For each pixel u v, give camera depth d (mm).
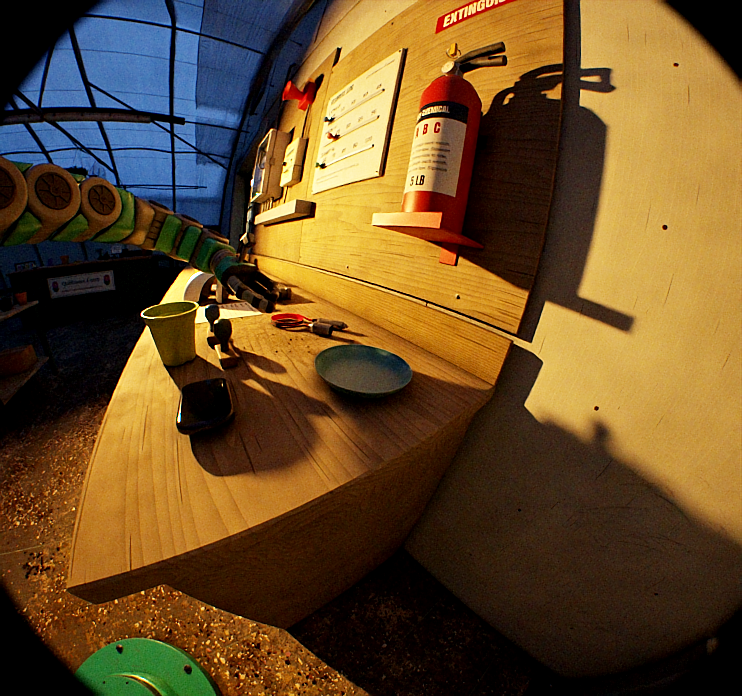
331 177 683
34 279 1145
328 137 607
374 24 401
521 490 400
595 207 235
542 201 283
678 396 180
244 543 121
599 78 143
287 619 357
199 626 322
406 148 453
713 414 136
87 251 2667
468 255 410
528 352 373
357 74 504
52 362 889
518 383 394
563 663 240
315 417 255
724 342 123
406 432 257
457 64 225
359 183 601
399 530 530
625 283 229
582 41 124
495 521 451
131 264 2215
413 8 277
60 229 124
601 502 269
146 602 301
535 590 355
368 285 674
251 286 404
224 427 205
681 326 172
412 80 377
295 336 459
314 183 775
